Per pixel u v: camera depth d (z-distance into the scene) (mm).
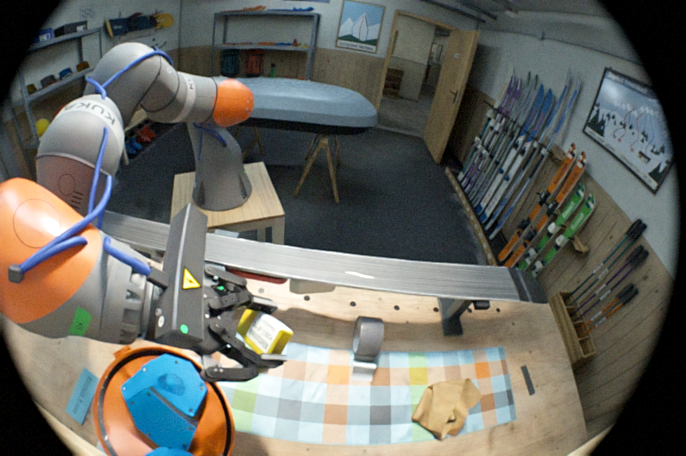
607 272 1041
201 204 890
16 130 965
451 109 3109
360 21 3127
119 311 159
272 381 489
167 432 298
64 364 337
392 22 3093
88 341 415
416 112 5608
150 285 204
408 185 2964
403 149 3739
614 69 857
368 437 412
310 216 2313
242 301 297
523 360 559
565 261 1498
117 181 2291
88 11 1235
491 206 2476
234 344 244
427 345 602
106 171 248
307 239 2101
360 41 3341
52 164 179
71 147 191
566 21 1196
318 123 1988
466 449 377
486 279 570
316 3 2966
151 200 2155
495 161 2434
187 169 2615
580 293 1265
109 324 151
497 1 1567
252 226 916
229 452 309
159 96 435
